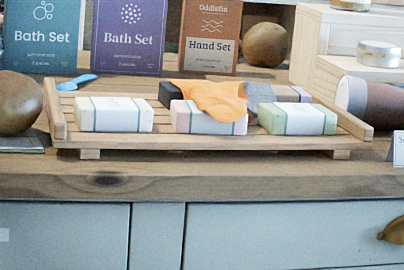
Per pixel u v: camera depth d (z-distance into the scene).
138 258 0.824
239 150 0.899
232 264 0.857
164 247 0.830
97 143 0.805
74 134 0.820
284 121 0.902
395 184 0.866
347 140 0.910
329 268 0.898
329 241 0.887
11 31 1.162
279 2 2.779
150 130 0.860
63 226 0.791
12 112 0.807
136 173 0.780
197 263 0.844
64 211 0.788
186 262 0.840
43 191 0.750
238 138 0.873
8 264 0.781
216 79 1.291
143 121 0.855
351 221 0.891
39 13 1.173
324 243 0.886
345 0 1.251
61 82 1.086
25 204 0.775
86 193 0.763
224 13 1.306
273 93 1.001
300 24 1.297
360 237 0.899
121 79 1.215
